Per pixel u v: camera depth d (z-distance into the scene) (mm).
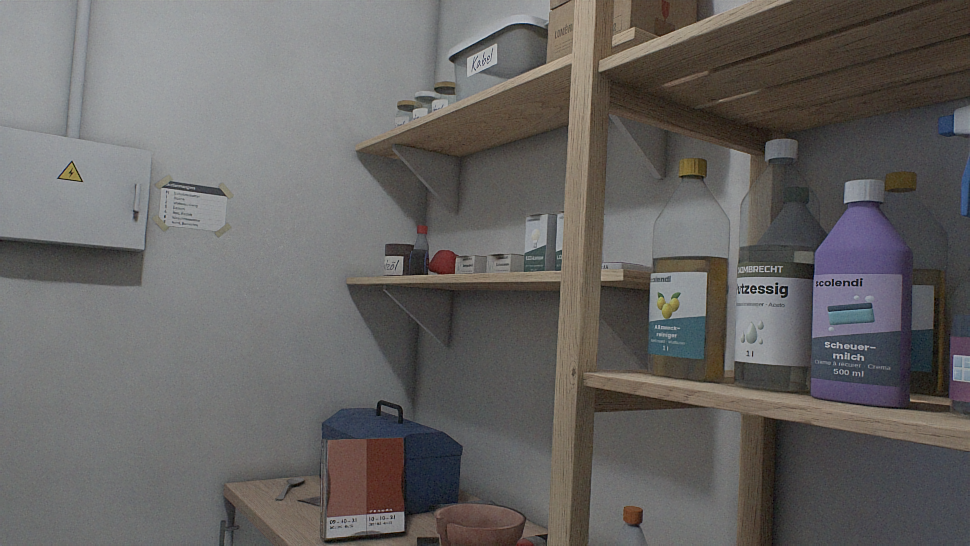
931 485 865
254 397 1725
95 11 1540
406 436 1494
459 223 1849
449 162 1847
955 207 867
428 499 1521
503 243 1673
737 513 1047
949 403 688
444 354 1860
